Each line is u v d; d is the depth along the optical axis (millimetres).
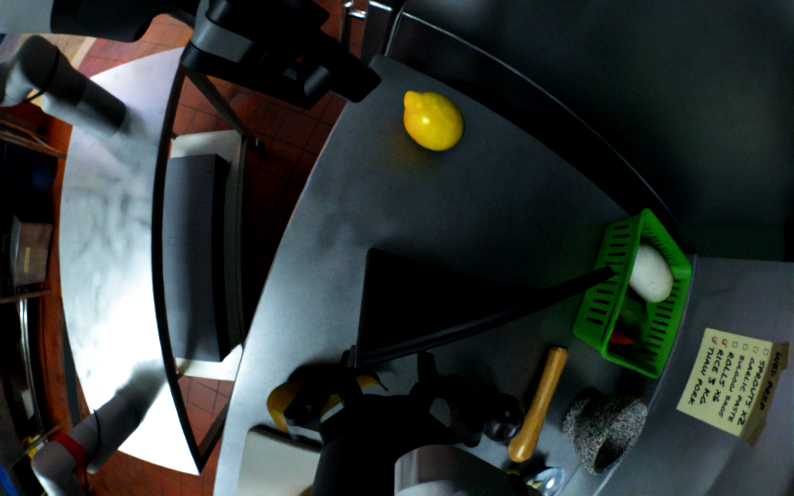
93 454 199
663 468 243
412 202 326
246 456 278
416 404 174
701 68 135
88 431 226
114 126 350
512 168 350
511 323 355
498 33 276
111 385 368
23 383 502
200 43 54
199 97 1024
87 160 348
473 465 75
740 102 119
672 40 138
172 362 436
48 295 816
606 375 404
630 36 173
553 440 386
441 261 334
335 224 310
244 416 293
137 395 385
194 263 772
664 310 378
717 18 70
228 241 886
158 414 395
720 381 224
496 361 353
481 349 348
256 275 1112
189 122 1022
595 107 310
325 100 1143
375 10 309
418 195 327
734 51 81
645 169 358
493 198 345
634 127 294
